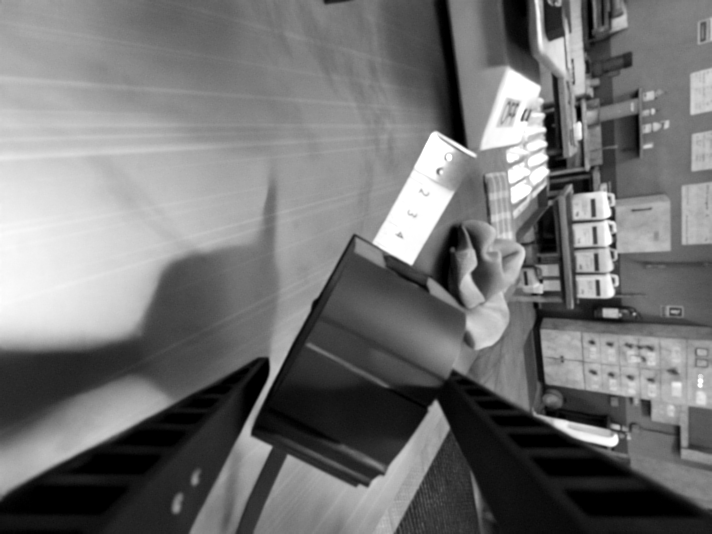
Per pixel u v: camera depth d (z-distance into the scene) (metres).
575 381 5.000
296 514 0.220
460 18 0.415
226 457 0.078
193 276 0.172
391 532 1.906
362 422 0.092
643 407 4.951
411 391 0.090
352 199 0.279
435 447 2.387
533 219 1.183
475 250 0.417
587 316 5.010
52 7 0.132
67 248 0.133
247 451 0.193
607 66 3.762
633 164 4.231
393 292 0.093
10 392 0.119
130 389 0.148
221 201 0.186
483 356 3.279
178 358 0.165
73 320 0.134
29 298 0.124
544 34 0.390
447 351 0.091
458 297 0.443
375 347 0.090
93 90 0.142
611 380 4.729
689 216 4.085
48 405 0.127
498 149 0.641
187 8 0.175
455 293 0.435
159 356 0.158
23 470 0.121
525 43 0.485
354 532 0.266
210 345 0.178
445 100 0.443
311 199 0.241
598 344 4.688
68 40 0.136
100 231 0.142
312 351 0.089
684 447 4.747
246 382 0.093
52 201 0.130
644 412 4.963
